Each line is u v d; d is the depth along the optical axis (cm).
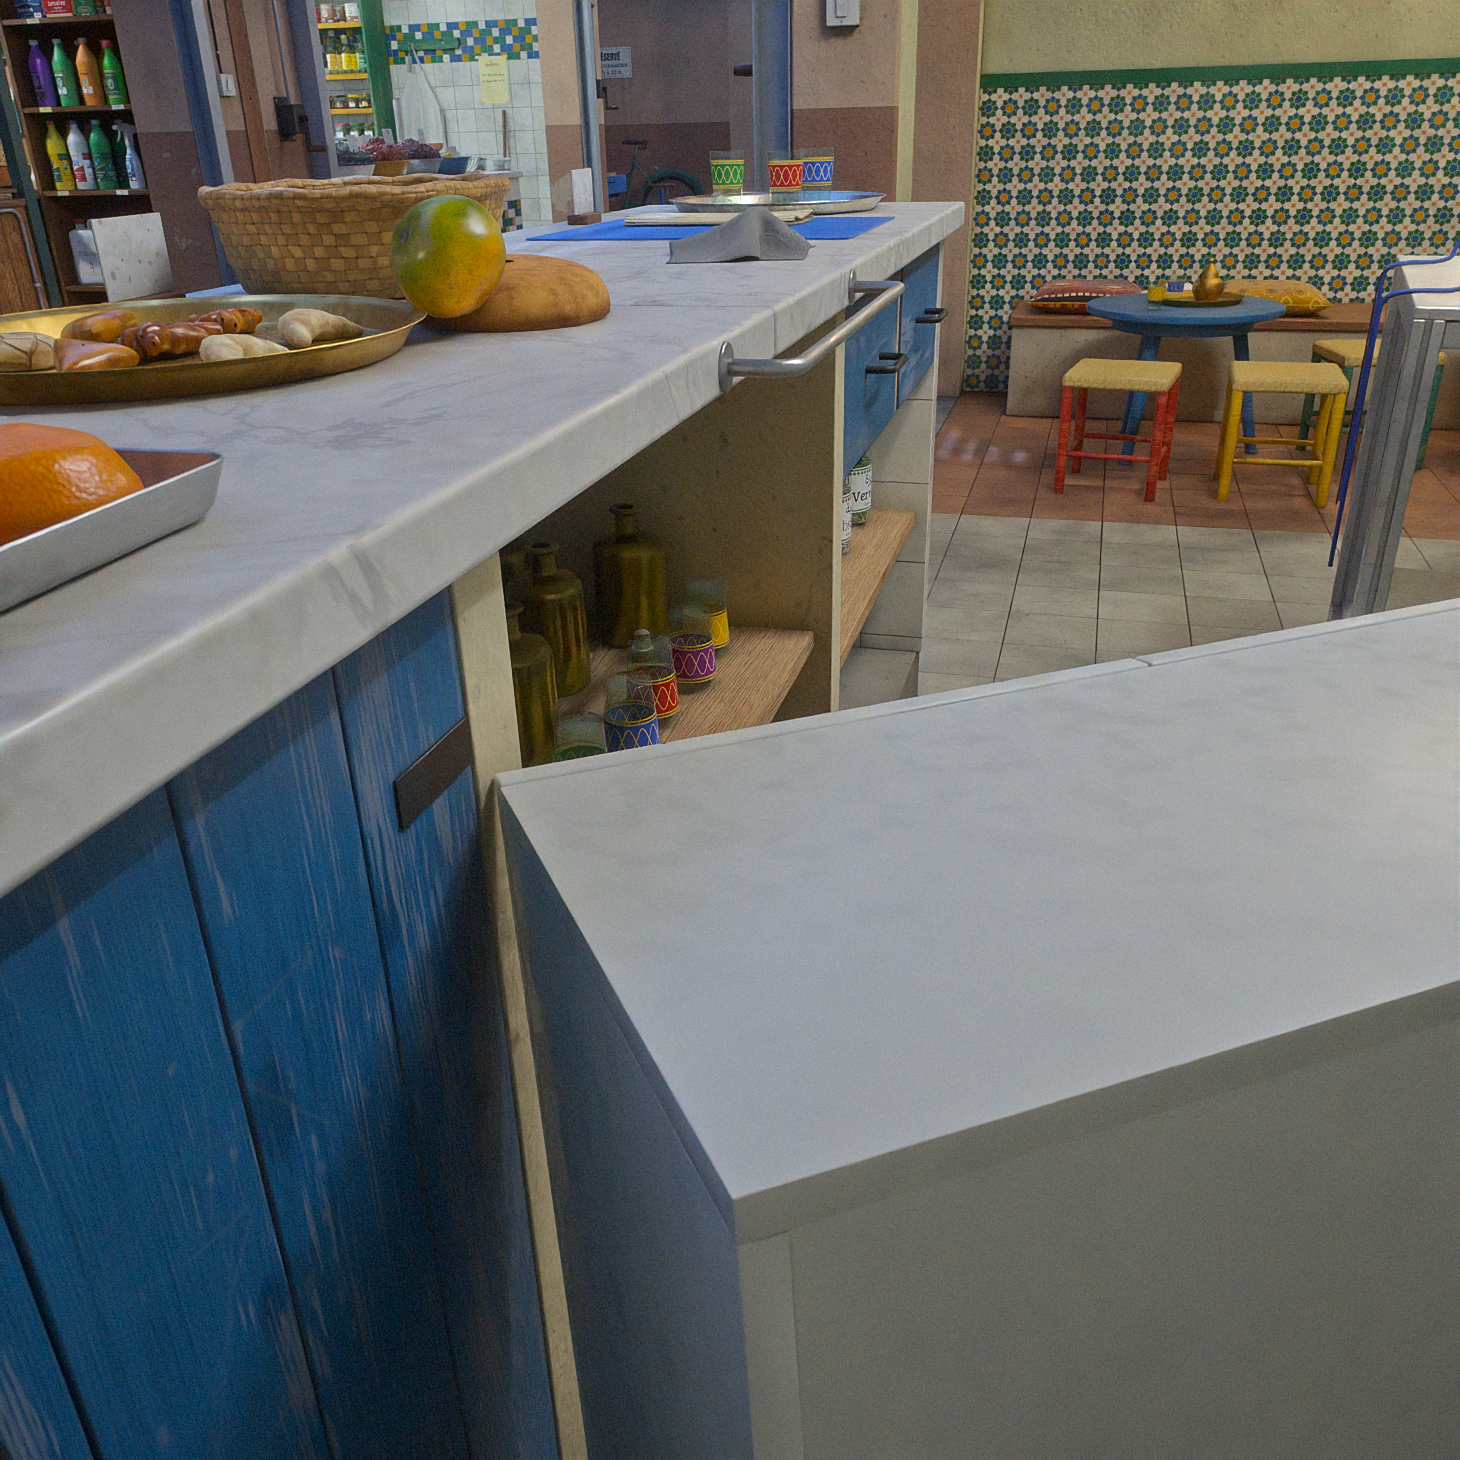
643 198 1218.3
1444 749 57.5
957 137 485.2
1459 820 50.2
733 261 129.4
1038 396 484.3
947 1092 35.5
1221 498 374.7
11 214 432.0
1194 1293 39.2
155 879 40.0
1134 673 72.1
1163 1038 37.3
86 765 32.6
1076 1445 39.3
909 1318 35.3
